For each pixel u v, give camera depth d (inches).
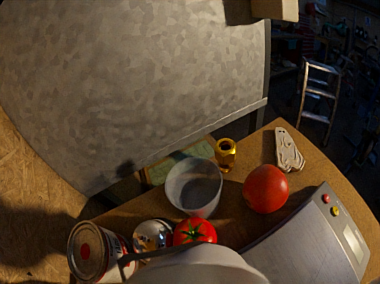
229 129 63.33
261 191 6.21
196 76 11.60
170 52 9.32
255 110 18.73
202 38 9.53
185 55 9.97
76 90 7.41
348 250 3.26
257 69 13.84
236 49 11.32
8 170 3.67
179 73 10.77
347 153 39.92
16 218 3.19
